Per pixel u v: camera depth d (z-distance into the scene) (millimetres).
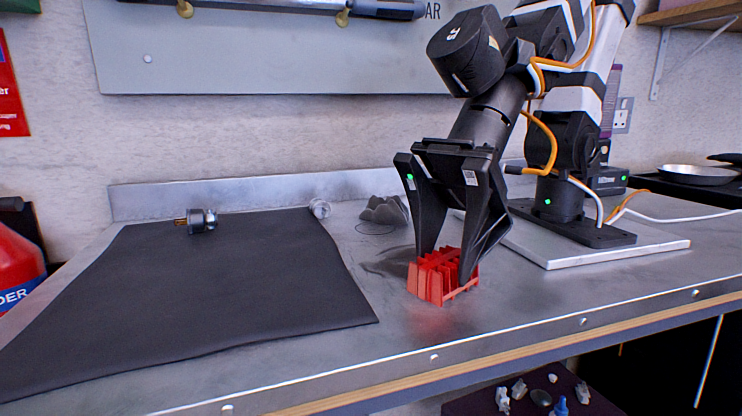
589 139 437
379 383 265
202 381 241
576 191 475
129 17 510
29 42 508
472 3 663
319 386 248
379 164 722
